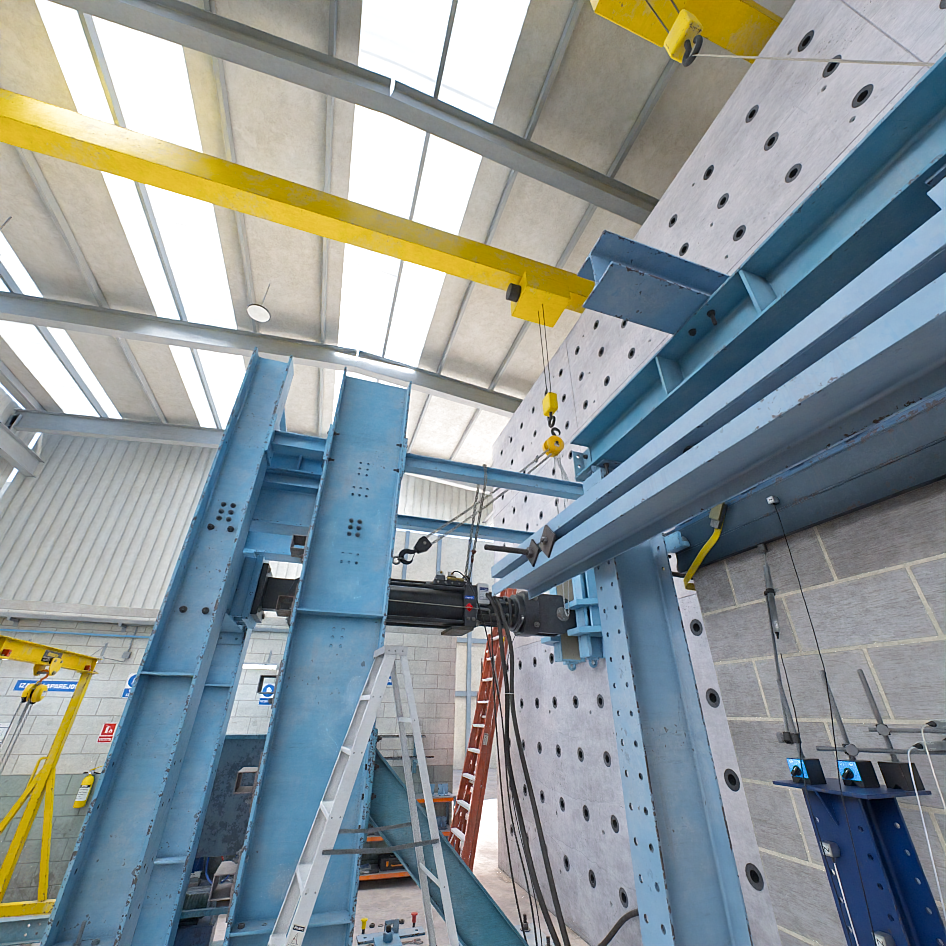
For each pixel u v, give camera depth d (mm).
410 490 13831
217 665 4128
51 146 4794
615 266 1519
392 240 5740
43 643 5483
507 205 6683
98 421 10754
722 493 1398
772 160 3446
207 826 3812
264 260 7552
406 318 8761
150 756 2594
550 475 6381
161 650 2852
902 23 2659
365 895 4970
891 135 1154
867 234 1153
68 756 5079
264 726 5807
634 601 1934
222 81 5291
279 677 2879
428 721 6463
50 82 5241
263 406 3927
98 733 5255
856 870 977
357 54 5248
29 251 7070
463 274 6180
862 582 1337
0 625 5431
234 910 2322
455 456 12767
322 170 6358
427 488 14064
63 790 4937
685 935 1394
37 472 10726
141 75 5259
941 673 1132
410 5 4904
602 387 5380
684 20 2801
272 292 8142
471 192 6570
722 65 5082
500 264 6182
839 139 2934
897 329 792
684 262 1711
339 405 4105
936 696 1134
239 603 3564
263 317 6607
